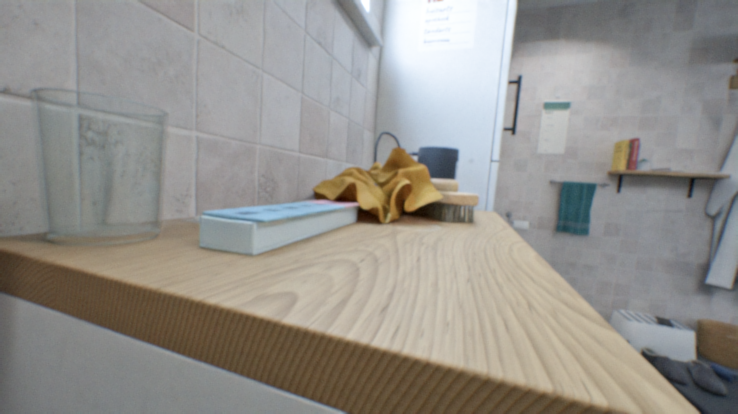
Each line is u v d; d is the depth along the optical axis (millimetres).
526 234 2227
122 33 253
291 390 110
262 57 417
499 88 782
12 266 169
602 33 1996
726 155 1831
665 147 1926
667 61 1895
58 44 216
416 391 94
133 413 141
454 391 90
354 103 737
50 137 217
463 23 799
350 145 739
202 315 122
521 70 2168
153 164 288
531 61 2144
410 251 237
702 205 1884
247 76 393
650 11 1906
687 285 1933
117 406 145
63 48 219
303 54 511
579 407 79
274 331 111
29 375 170
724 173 1718
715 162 1850
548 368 92
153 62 279
